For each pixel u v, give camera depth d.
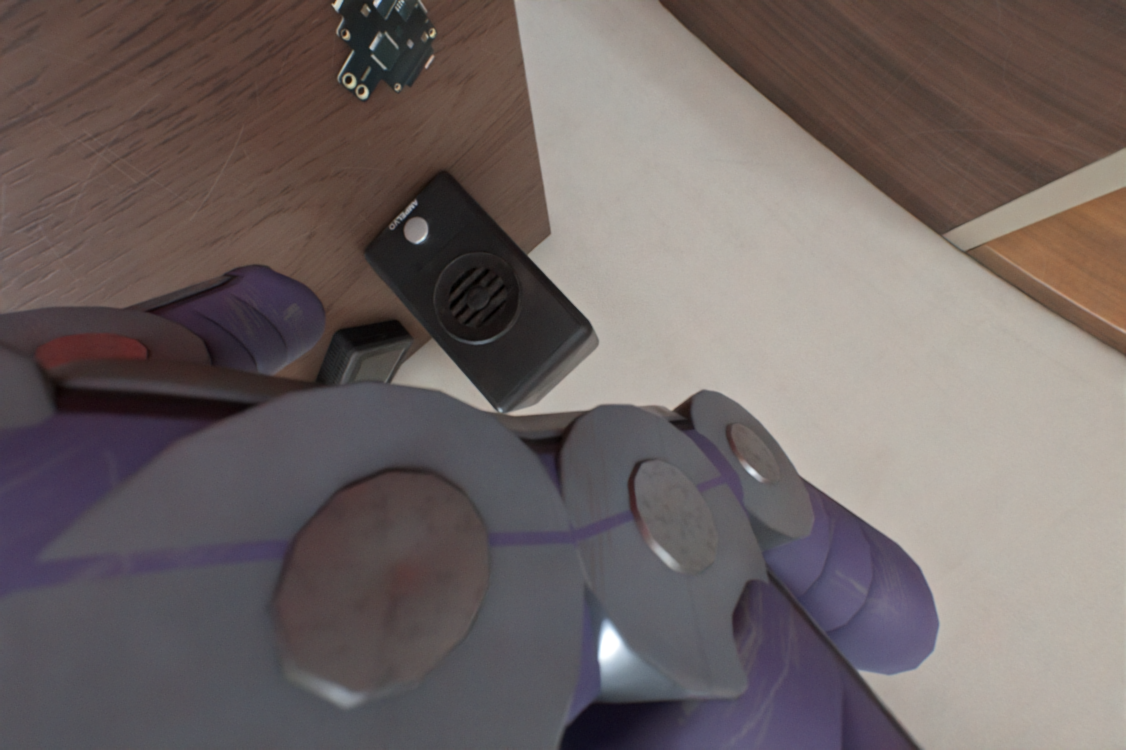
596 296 0.456
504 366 0.234
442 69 0.204
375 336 0.327
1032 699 0.380
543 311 0.232
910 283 0.440
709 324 0.444
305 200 0.206
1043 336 0.425
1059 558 0.395
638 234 0.465
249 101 0.160
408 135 0.219
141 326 0.057
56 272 0.165
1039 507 0.401
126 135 0.147
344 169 0.208
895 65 0.374
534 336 0.232
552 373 0.243
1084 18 0.299
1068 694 0.380
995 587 0.393
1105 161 0.334
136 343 0.055
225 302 0.067
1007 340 0.426
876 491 0.409
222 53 0.146
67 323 0.054
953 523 0.402
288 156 0.184
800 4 0.397
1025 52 0.322
